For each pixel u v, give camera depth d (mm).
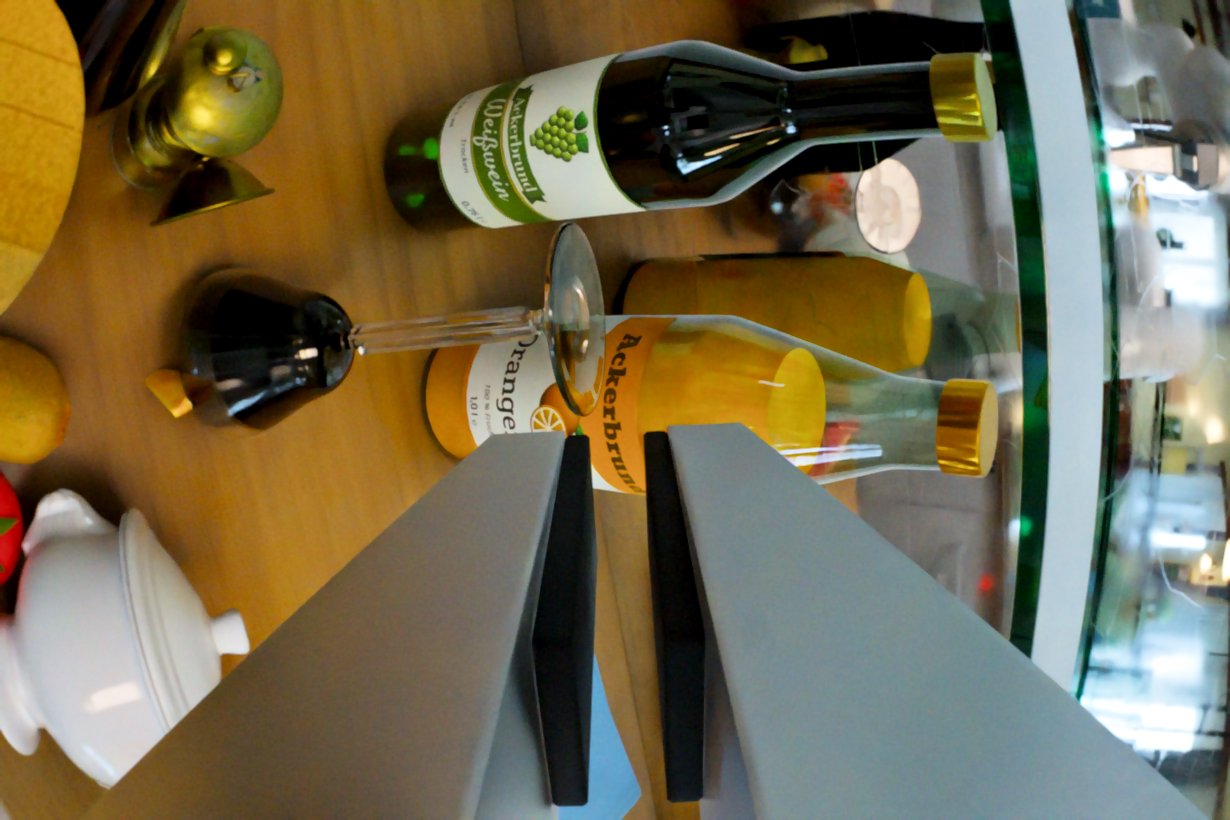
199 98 247
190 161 296
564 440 68
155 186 306
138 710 226
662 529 51
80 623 220
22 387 238
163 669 231
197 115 248
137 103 273
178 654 244
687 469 57
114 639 226
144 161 282
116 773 224
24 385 239
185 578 278
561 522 53
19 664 221
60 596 221
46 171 94
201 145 256
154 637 232
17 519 238
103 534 255
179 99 243
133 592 231
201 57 244
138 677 227
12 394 235
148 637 228
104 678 219
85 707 213
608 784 579
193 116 248
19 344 246
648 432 69
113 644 225
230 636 279
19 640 218
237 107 259
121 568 236
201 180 273
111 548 248
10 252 91
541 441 67
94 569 236
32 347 252
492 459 62
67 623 217
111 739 219
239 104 259
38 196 94
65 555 233
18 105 87
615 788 587
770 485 53
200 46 245
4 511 235
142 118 273
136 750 227
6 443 237
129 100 282
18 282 93
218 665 274
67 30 91
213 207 269
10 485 246
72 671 212
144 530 266
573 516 53
